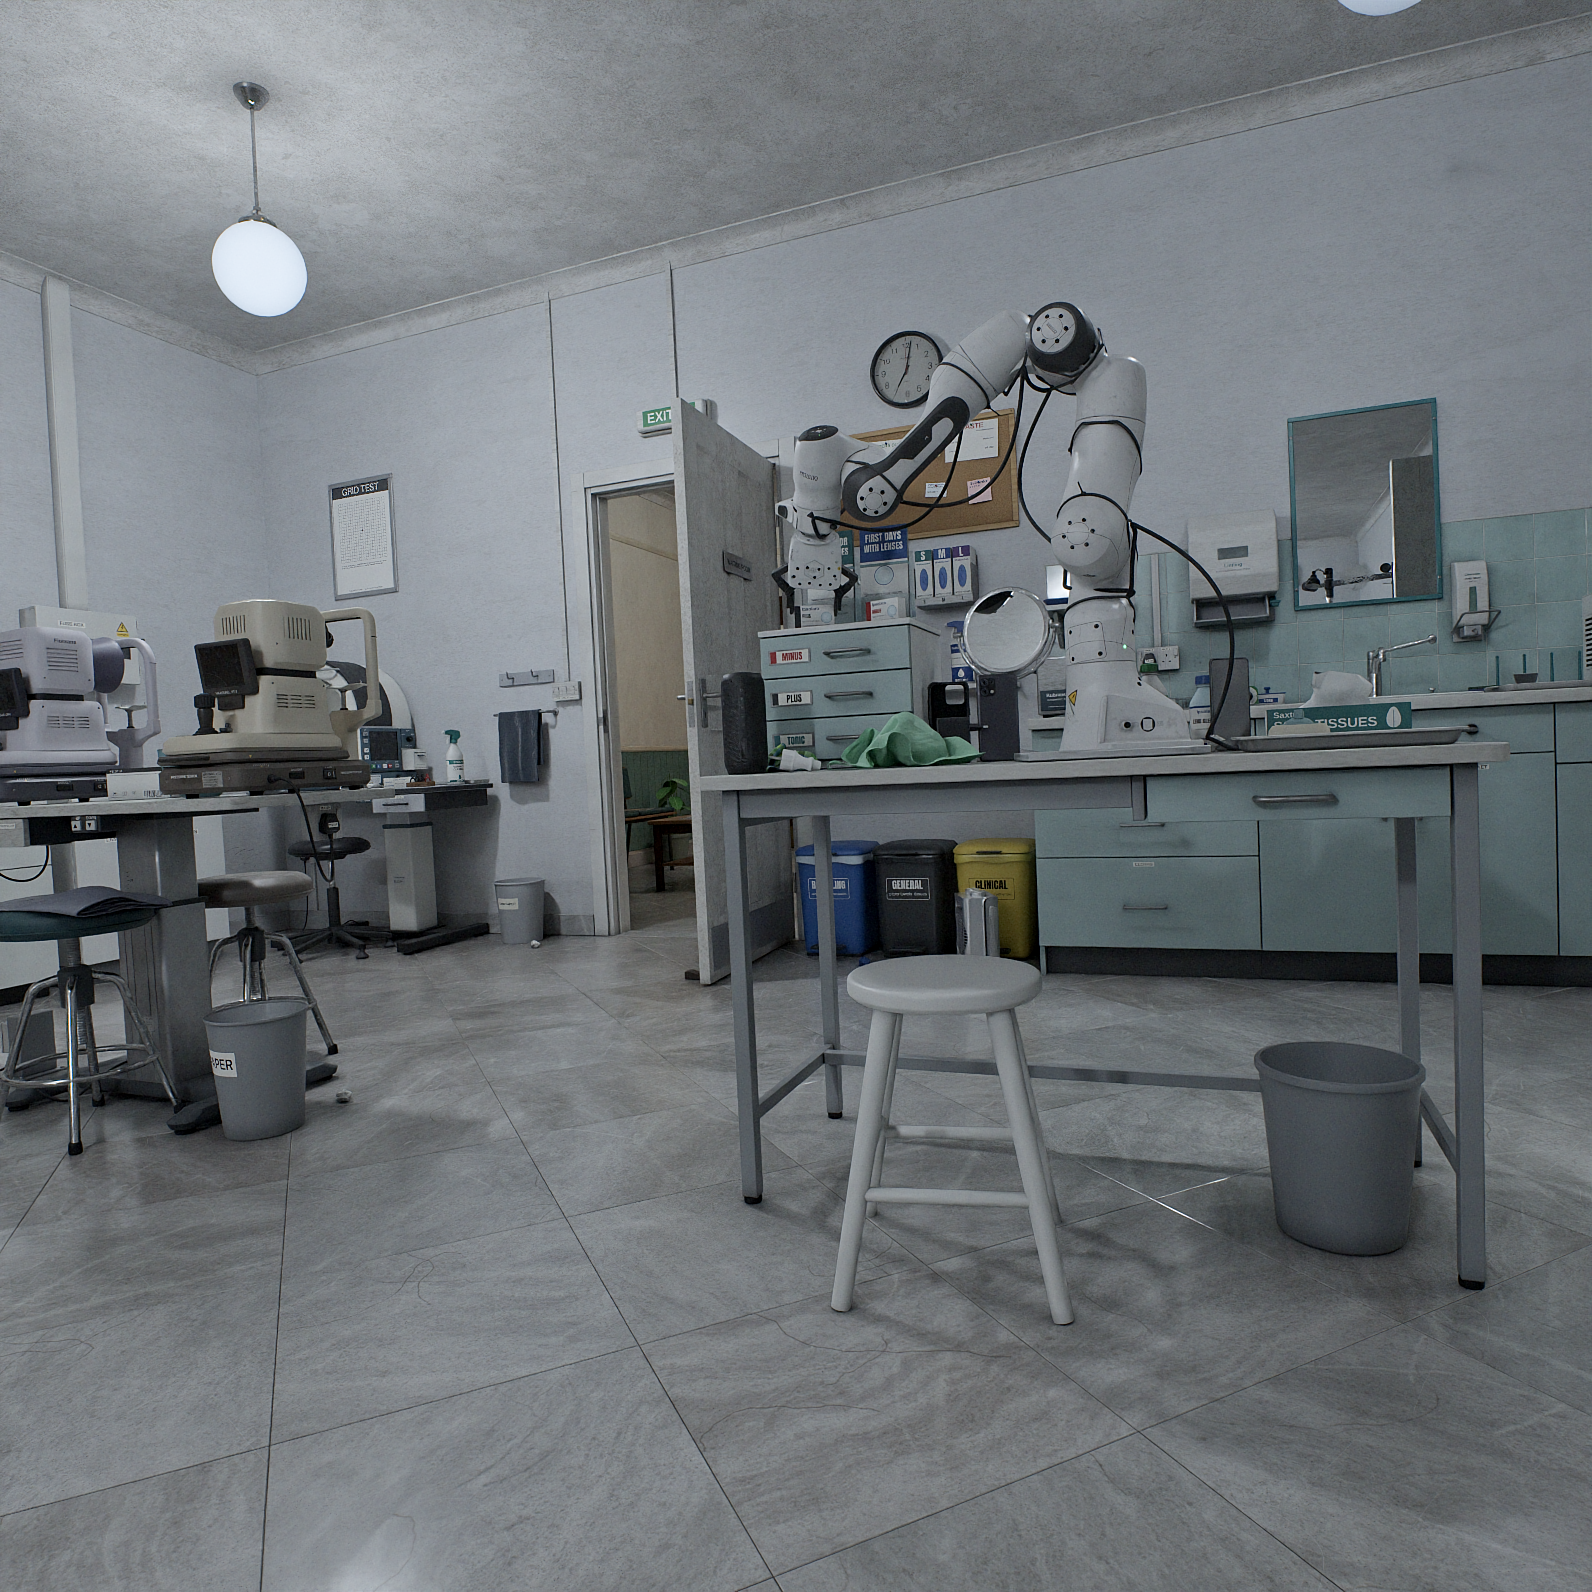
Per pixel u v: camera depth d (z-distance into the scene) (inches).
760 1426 47.93
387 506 205.39
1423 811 55.74
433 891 197.95
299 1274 64.85
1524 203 133.89
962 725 75.11
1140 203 151.37
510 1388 51.79
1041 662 79.12
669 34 125.70
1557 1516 39.49
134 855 101.76
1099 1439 45.78
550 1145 85.58
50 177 147.45
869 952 163.14
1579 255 132.00
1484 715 119.60
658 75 133.27
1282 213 144.54
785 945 172.87
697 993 139.94
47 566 175.63
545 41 125.77
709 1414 49.01
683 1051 111.94
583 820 192.53
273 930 216.28
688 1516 42.29
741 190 161.71
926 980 60.58
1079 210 154.58
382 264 179.16
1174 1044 105.44
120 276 177.70
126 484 189.35
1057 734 137.78
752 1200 72.29
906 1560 39.36
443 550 201.16
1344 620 144.17
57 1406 51.57
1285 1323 54.10
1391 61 135.75
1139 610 154.20
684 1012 129.54
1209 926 132.00
